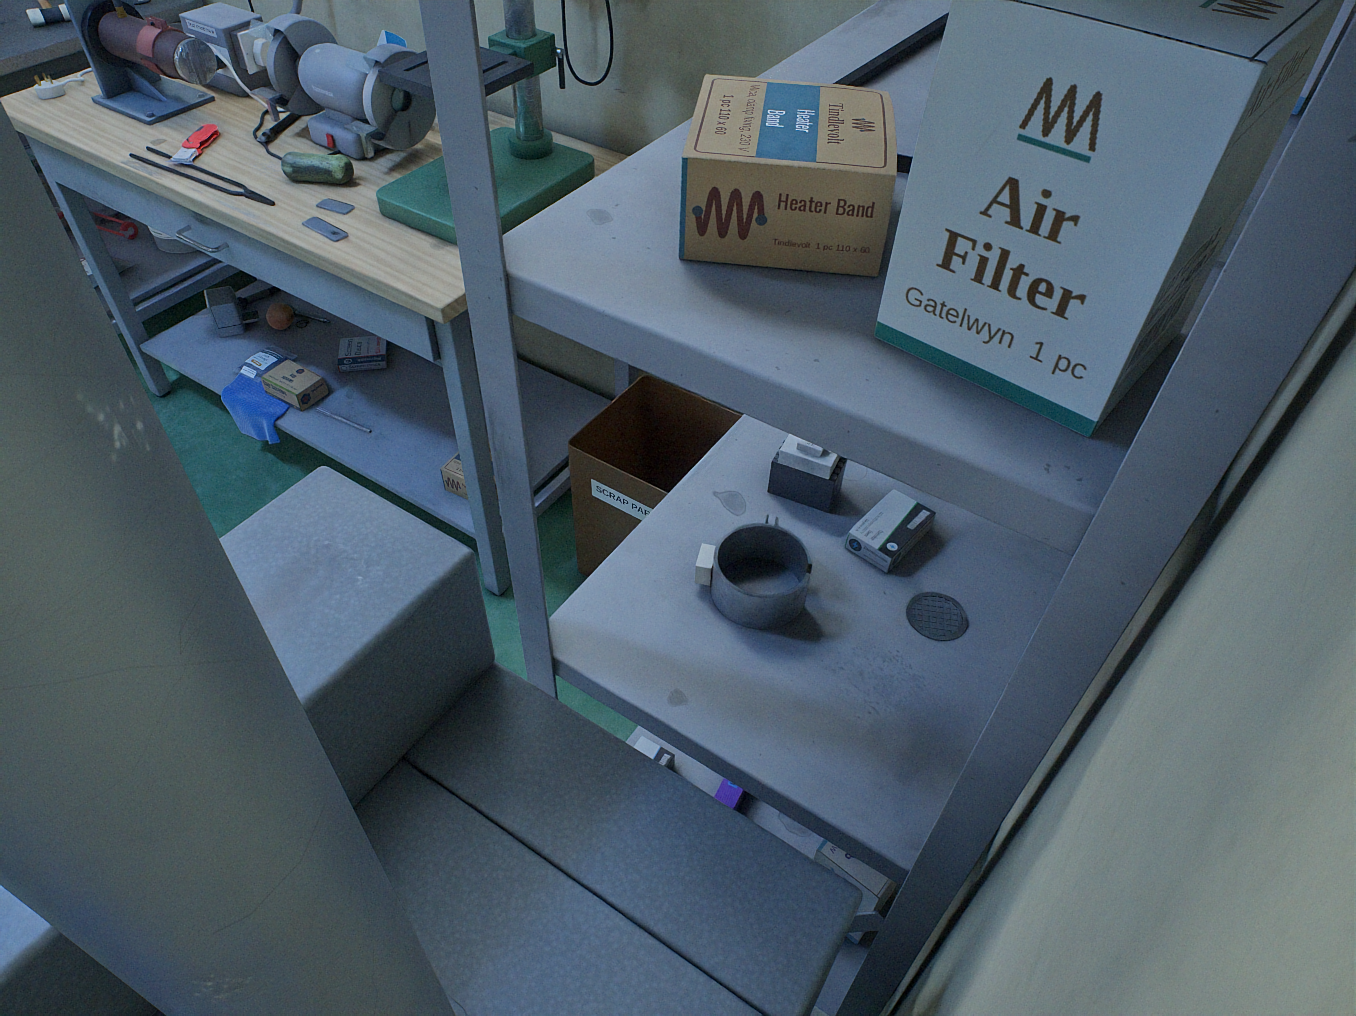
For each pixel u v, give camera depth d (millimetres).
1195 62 358
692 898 576
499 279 584
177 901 163
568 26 1838
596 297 562
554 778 631
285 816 176
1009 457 468
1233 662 277
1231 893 188
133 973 180
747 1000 537
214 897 168
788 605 898
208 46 1892
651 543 993
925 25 920
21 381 101
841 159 545
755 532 953
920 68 839
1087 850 358
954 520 1028
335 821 200
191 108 2040
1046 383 478
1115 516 432
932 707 856
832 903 575
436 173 1769
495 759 640
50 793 131
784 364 519
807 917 569
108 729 130
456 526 2082
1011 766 586
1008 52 403
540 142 1806
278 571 587
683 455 2199
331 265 1630
